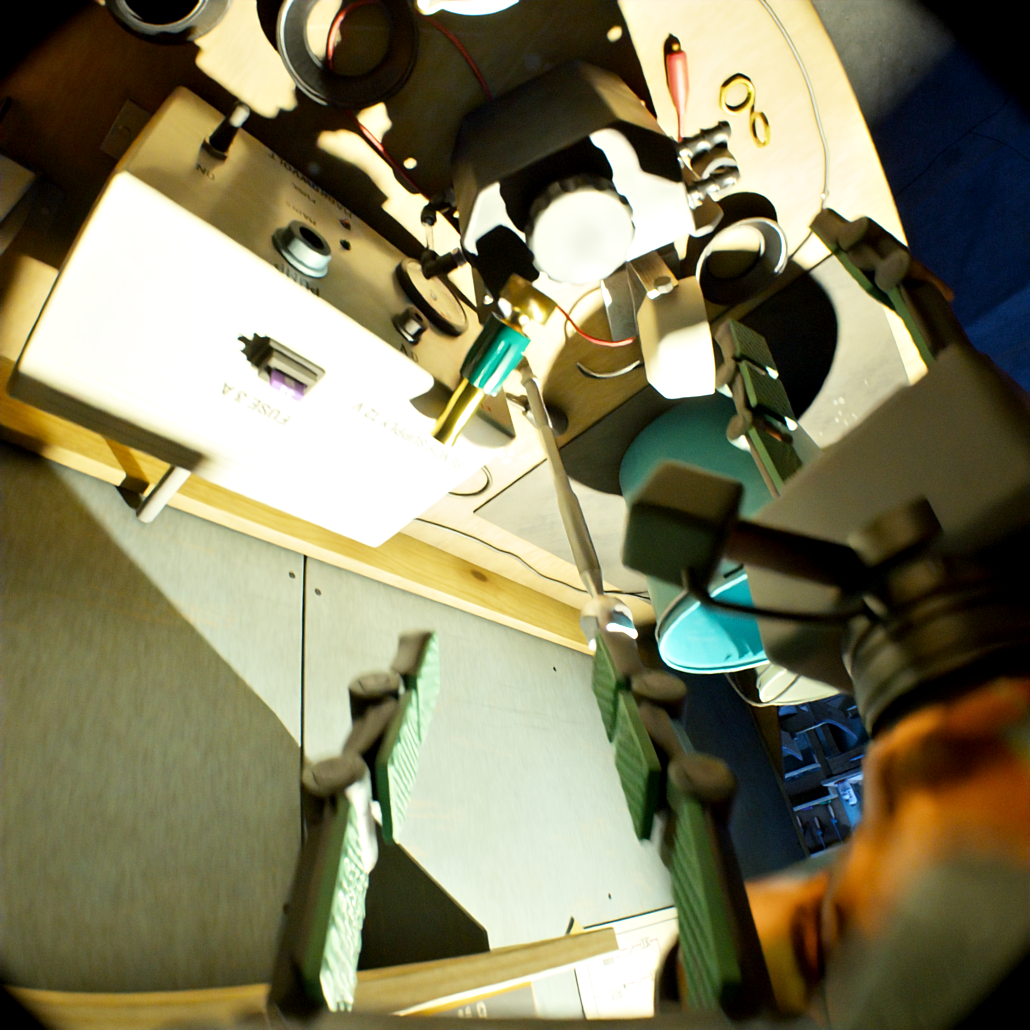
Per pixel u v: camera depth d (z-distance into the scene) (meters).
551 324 0.511
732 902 0.099
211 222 0.261
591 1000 0.561
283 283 0.287
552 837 0.658
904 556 0.139
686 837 0.119
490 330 0.331
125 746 0.382
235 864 0.395
